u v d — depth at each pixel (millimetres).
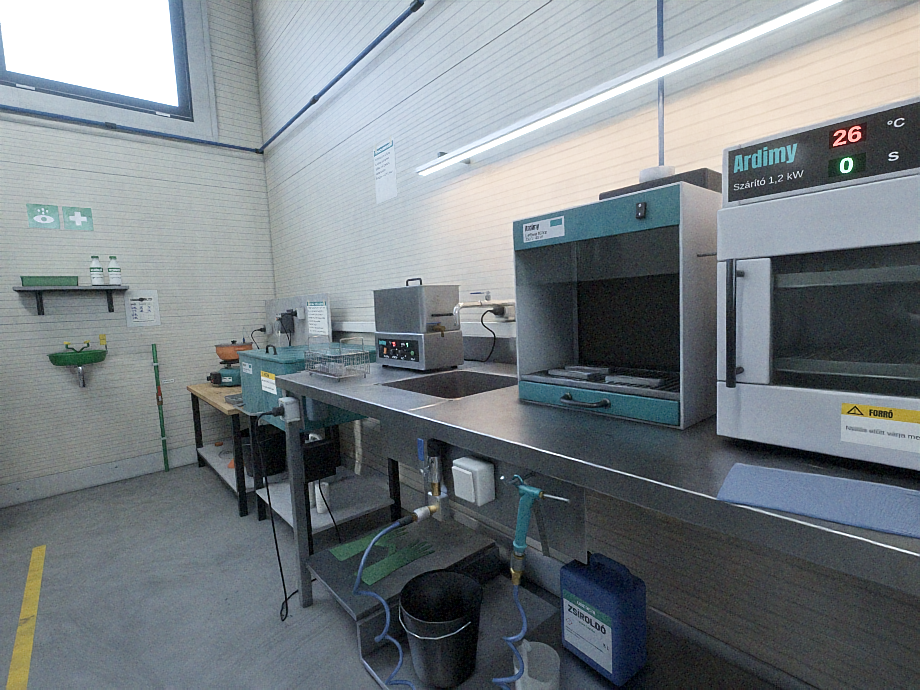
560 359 1154
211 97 3446
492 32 1723
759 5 1077
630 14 1315
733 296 619
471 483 816
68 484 2997
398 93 2223
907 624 978
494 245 1818
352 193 2665
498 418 910
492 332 1716
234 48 3567
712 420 824
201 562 2071
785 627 1155
